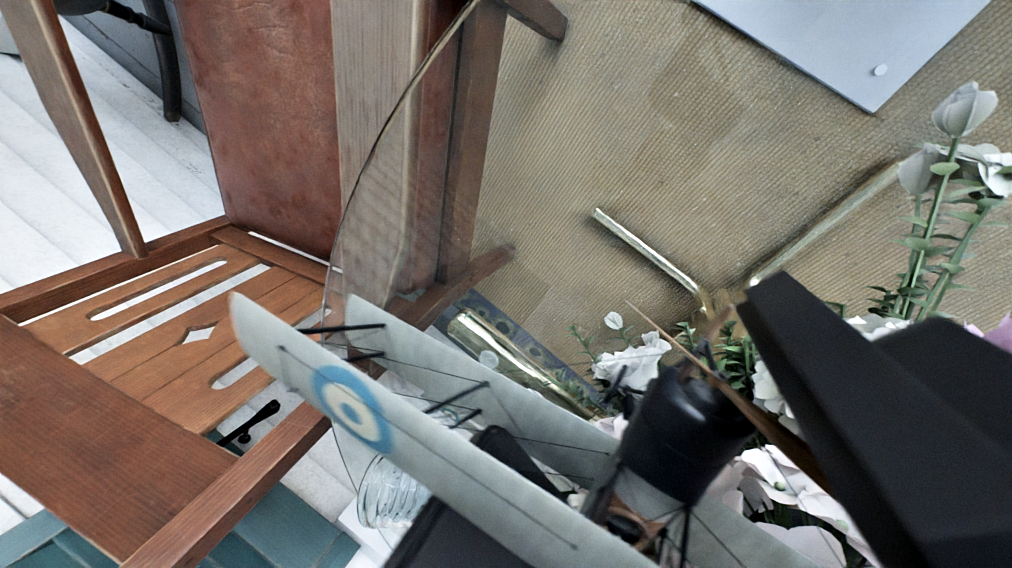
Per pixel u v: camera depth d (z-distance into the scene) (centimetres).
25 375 46.9
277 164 63.2
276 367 6.3
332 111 54.3
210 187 119.6
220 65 58.4
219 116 63.3
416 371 8.3
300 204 65.1
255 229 74.4
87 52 129.3
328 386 5.5
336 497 79.9
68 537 53.8
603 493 5.5
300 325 103.7
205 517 36.3
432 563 5.0
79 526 35.3
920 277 14.6
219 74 59.1
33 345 50.1
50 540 52.8
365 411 5.3
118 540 34.7
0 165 87.7
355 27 31.7
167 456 41.4
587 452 6.8
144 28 109.6
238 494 38.3
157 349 52.5
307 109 55.9
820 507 8.0
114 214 61.3
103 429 43.1
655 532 5.3
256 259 72.2
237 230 77.8
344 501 80.2
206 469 40.6
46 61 49.7
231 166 67.5
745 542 5.7
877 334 11.8
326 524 71.0
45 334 51.8
